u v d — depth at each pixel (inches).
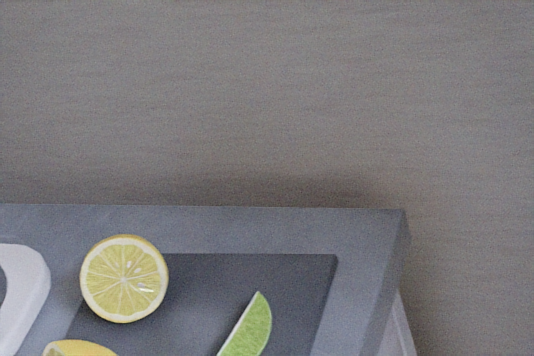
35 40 33.11
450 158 30.93
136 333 29.33
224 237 31.35
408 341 34.01
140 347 28.93
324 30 29.28
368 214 30.19
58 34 32.62
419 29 28.26
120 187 36.56
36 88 34.57
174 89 32.61
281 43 30.07
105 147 35.42
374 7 28.24
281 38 29.95
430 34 28.25
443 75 29.01
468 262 33.58
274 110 31.87
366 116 30.88
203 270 30.21
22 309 30.70
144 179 35.88
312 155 32.62
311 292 28.40
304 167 33.08
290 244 30.32
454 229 32.80
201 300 29.43
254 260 29.86
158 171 35.38
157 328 29.22
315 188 33.54
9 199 39.04
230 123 32.82
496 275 33.57
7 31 33.24
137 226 32.87
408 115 30.35
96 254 28.83
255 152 33.32
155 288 29.01
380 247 29.19
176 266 30.65
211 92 32.20
